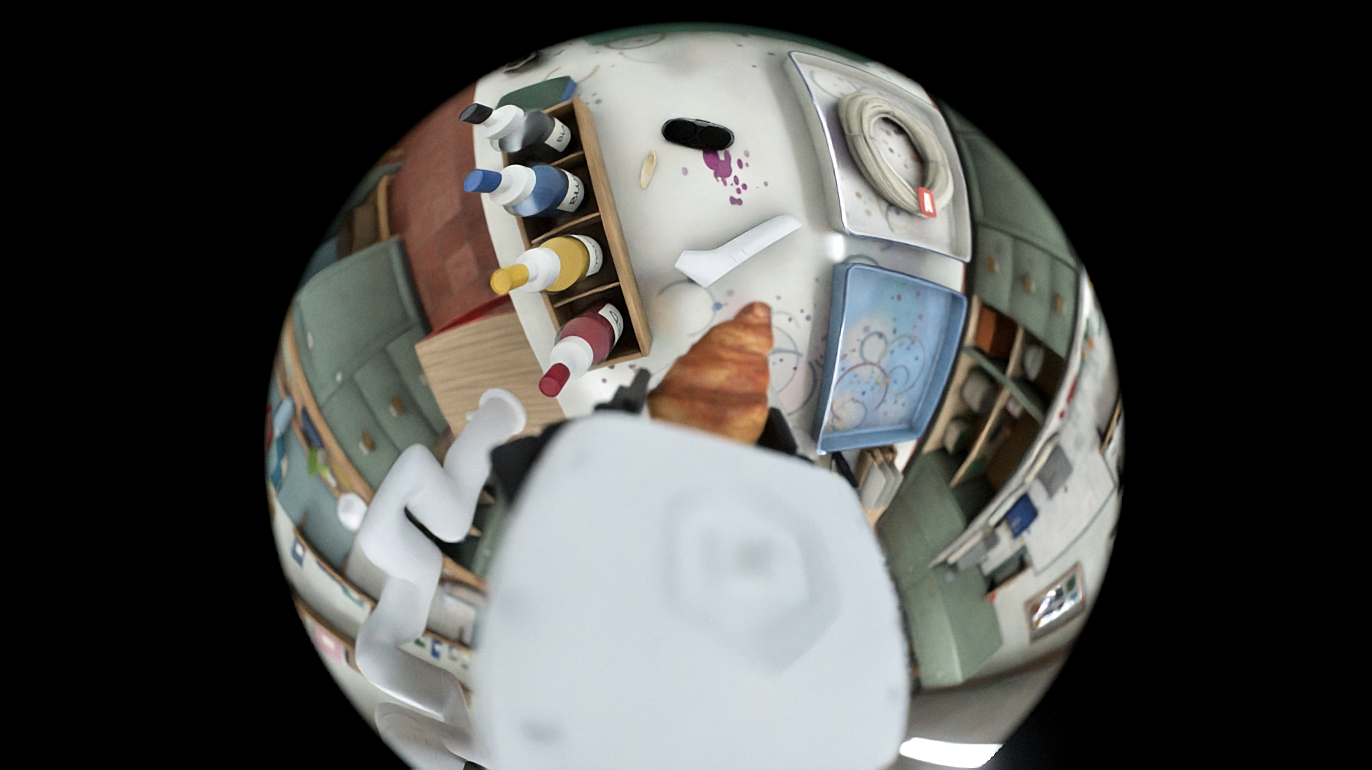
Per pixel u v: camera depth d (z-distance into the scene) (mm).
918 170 103
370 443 470
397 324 568
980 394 983
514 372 429
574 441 60
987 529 1009
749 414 122
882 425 429
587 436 62
